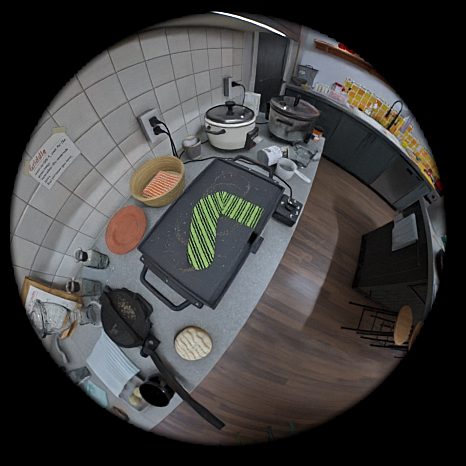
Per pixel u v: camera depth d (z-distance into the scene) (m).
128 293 0.341
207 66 0.393
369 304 1.044
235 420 0.635
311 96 1.159
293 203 0.419
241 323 0.348
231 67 0.487
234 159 0.508
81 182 0.299
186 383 0.268
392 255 0.773
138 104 0.316
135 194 0.429
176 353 0.309
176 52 0.253
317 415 0.543
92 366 0.227
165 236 0.393
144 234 0.452
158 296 0.322
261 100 1.019
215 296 0.337
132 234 0.447
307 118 0.449
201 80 0.435
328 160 1.861
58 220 0.265
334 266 1.247
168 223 0.409
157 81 0.303
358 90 0.938
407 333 0.371
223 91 0.588
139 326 0.306
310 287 1.183
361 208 1.522
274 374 0.871
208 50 0.322
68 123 0.168
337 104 1.048
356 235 1.372
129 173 0.459
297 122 0.479
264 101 1.077
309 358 0.906
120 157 0.387
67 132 0.180
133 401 0.190
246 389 0.815
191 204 0.433
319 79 1.183
